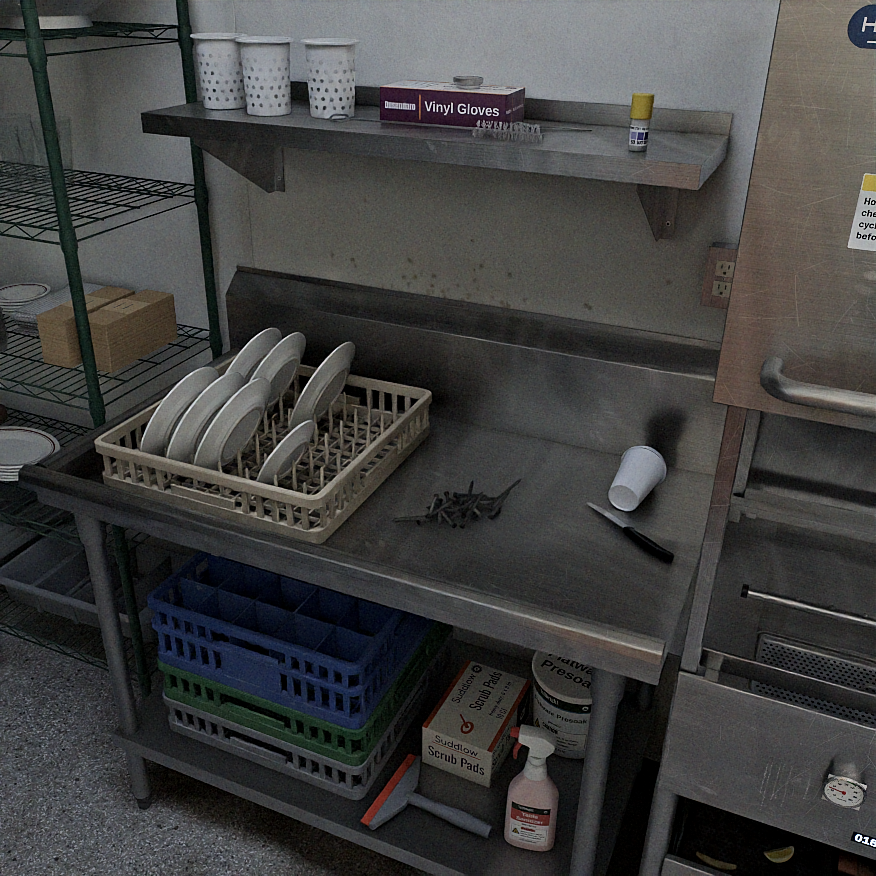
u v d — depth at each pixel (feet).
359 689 5.706
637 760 6.512
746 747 4.434
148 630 7.677
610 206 5.828
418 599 4.635
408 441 6.236
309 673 5.822
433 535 5.425
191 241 7.310
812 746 4.276
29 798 7.125
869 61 2.984
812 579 5.445
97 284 7.925
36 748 7.577
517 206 6.079
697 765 4.606
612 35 5.395
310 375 6.811
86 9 5.958
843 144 3.117
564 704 6.257
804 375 3.503
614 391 6.149
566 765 6.463
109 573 6.039
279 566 5.114
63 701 8.061
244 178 6.848
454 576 5.067
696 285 5.816
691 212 5.640
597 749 4.826
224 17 6.366
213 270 7.200
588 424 6.334
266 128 5.462
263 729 6.222
